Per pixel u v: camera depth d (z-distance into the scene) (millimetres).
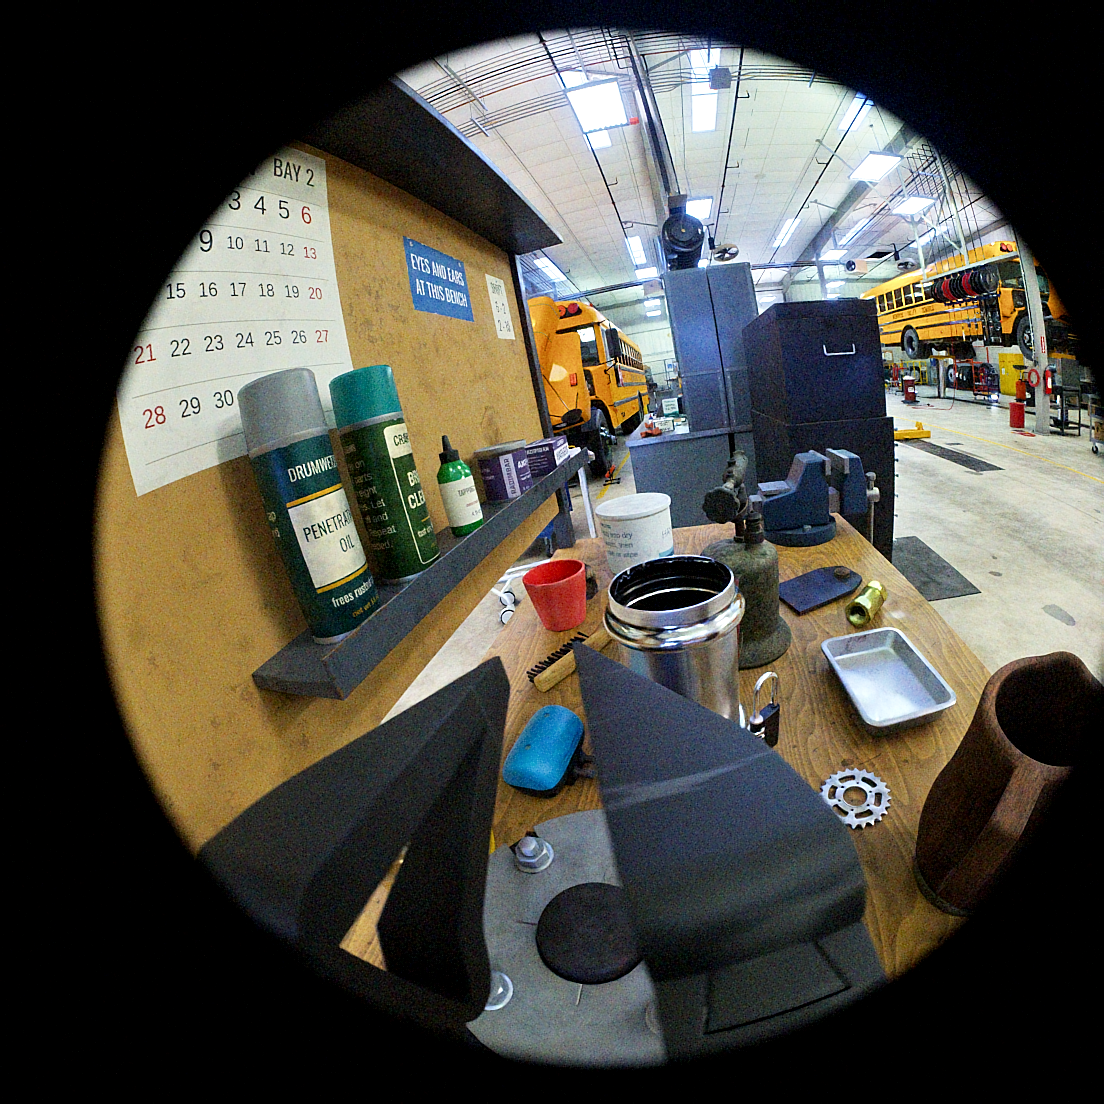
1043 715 198
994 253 5918
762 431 2389
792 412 1749
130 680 158
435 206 562
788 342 1643
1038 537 2209
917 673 438
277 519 260
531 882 221
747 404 2932
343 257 378
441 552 471
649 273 12617
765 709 405
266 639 286
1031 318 4494
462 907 55
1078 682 168
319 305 351
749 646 550
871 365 1605
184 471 218
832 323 1575
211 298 221
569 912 191
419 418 540
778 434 1968
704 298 2707
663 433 3263
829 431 1734
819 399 1706
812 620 619
